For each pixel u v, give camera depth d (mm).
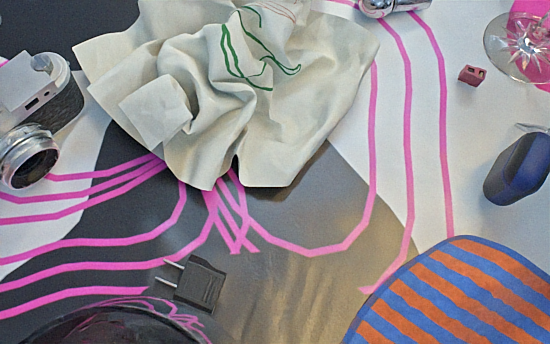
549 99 438
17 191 412
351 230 395
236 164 418
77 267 387
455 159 417
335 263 385
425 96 441
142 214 403
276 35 399
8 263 389
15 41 471
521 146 367
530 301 359
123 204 406
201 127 376
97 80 400
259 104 425
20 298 378
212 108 377
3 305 377
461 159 417
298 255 388
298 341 364
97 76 434
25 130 380
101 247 393
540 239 390
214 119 384
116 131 432
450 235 392
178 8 433
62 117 418
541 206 400
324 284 379
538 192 405
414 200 404
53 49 466
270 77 416
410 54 458
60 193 411
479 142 423
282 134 419
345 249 389
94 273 385
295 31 467
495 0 480
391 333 359
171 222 400
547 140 362
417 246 389
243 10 402
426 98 440
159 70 400
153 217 402
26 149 373
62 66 391
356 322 366
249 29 416
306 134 411
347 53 443
